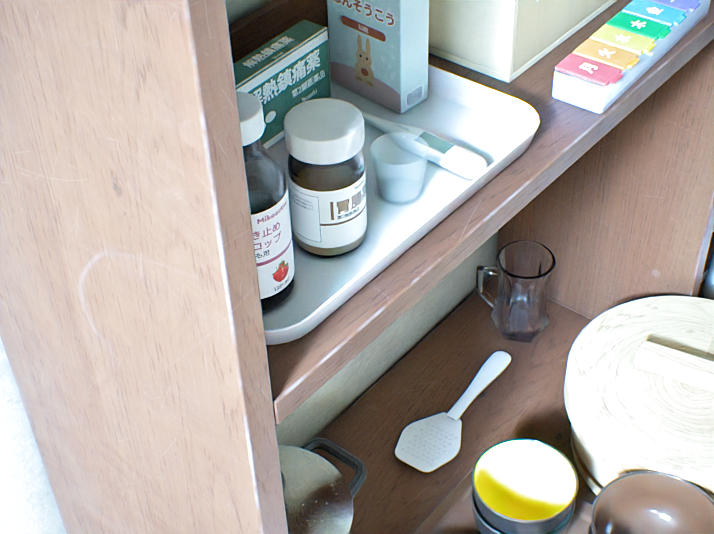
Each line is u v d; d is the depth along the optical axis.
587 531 1.091
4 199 0.642
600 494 0.999
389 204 0.730
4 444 0.830
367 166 0.763
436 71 0.827
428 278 0.691
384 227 0.712
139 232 0.556
